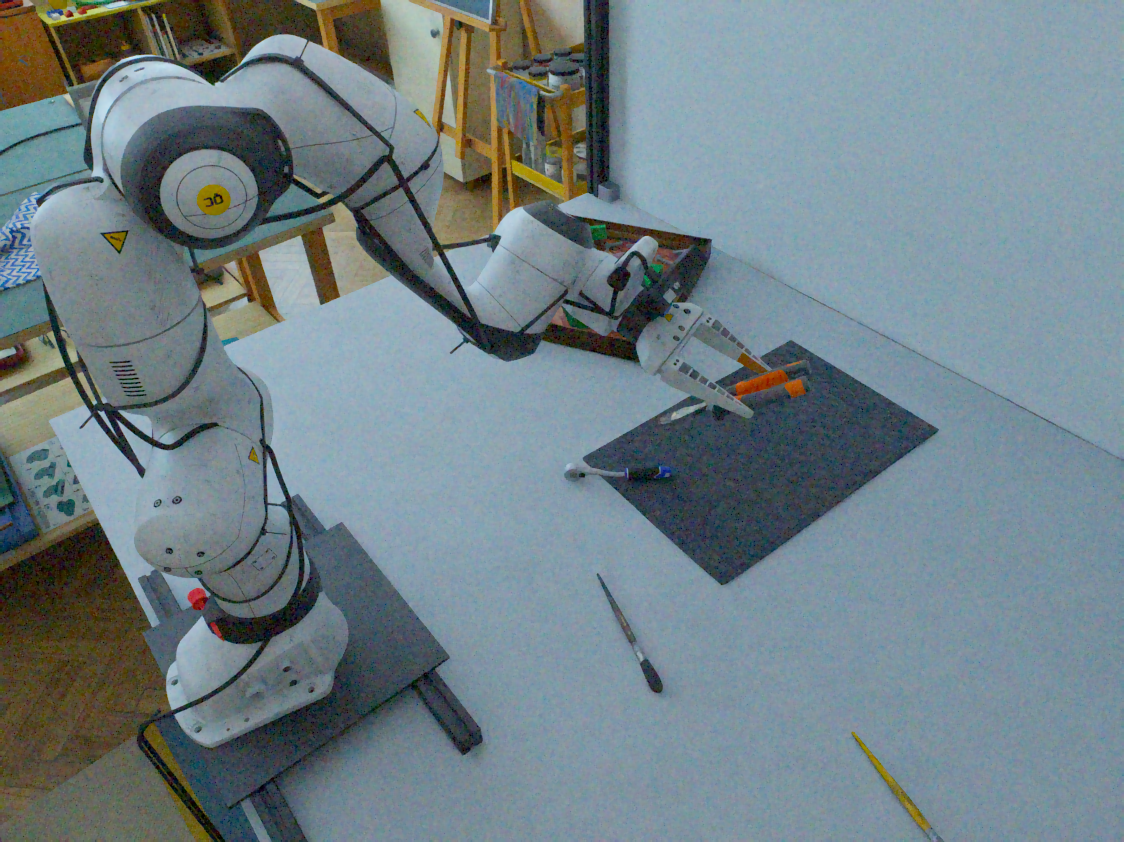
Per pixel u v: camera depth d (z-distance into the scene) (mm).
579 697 1037
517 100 2651
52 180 2237
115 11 3832
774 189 1619
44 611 2096
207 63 4521
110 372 698
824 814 921
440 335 1622
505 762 979
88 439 1433
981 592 1130
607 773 964
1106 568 1152
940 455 1327
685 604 1134
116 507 1311
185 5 4313
